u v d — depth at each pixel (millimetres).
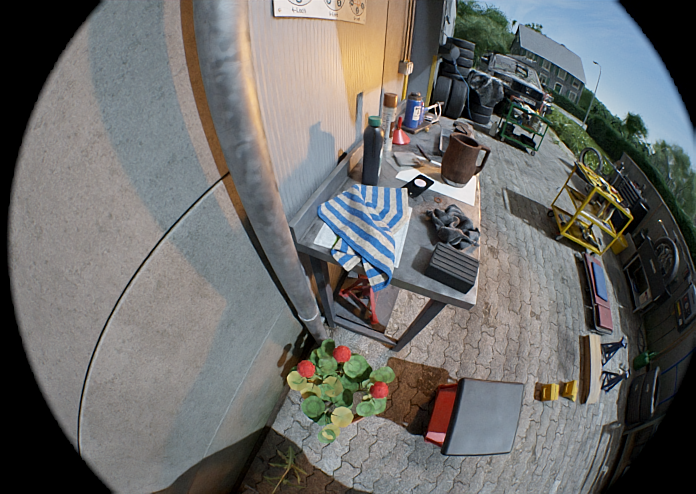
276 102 357
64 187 66
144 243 218
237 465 570
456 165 679
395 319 1298
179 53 147
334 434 547
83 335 99
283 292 725
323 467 719
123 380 160
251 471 631
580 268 1541
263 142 273
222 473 439
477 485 564
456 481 617
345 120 675
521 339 1170
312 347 1170
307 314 720
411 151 903
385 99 715
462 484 594
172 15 91
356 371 724
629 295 1245
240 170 274
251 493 502
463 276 462
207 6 90
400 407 962
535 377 980
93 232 126
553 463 475
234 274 455
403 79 1199
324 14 317
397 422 906
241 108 211
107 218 147
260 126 254
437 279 506
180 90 187
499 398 649
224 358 468
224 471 456
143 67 110
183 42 140
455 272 468
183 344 323
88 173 100
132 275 202
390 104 722
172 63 148
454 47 2503
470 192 742
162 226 246
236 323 501
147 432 173
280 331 783
